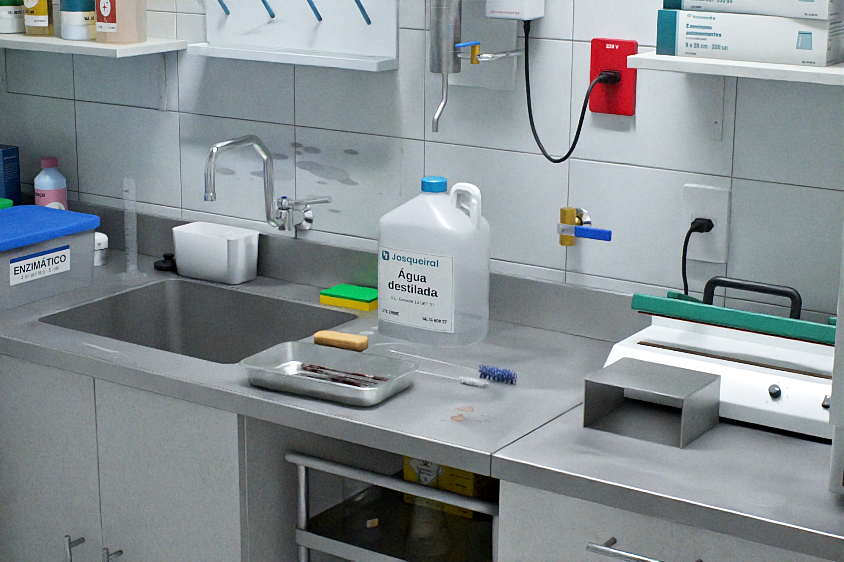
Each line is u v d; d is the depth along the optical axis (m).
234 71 3.099
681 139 2.593
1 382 2.795
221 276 3.088
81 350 2.657
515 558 2.238
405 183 2.923
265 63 3.051
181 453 2.574
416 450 2.271
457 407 2.390
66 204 3.309
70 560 2.729
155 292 3.104
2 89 3.479
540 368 2.582
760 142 2.517
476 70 2.775
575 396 2.445
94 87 3.323
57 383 2.710
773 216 2.530
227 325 3.079
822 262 2.499
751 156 2.530
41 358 2.688
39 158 3.463
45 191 3.272
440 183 2.681
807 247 2.508
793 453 2.209
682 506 2.044
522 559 2.232
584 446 2.231
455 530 2.624
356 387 2.369
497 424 2.318
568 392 2.464
